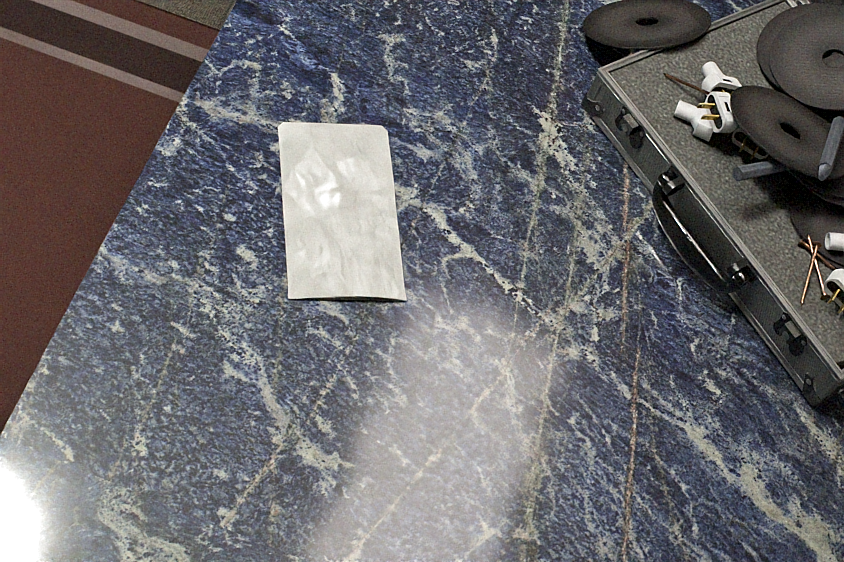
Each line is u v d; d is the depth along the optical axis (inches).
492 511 47.68
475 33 57.68
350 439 47.96
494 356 50.58
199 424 47.16
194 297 49.42
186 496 45.85
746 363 52.49
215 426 47.24
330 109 54.43
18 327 82.51
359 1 57.34
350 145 53.40
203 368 48.18
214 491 46.13
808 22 57.19
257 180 52.24
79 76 91.91
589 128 56.43
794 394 52.24
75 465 45.61
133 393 47.23
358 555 46.02
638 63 55.69
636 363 51.57
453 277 51.84
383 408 48.76
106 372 47.41
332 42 56.04
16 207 86.34
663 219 53.86
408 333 50.36
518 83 56.84
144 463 46.12
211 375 48.11
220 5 97.23
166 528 45.20
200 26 95.76
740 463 50.38
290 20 56.18
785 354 52.33
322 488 46.91
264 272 50.43
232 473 46.55
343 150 53.19
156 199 51.03
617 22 58.18
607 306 52.52
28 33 92.82
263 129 53.39
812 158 52.60
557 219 53.98
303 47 55.64
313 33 56.08
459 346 50.50
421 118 55.05
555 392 50.35
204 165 52.12
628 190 55.31
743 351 52.72
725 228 52.47
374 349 49.79
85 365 47.38
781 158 51.61
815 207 53.67
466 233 52.87
